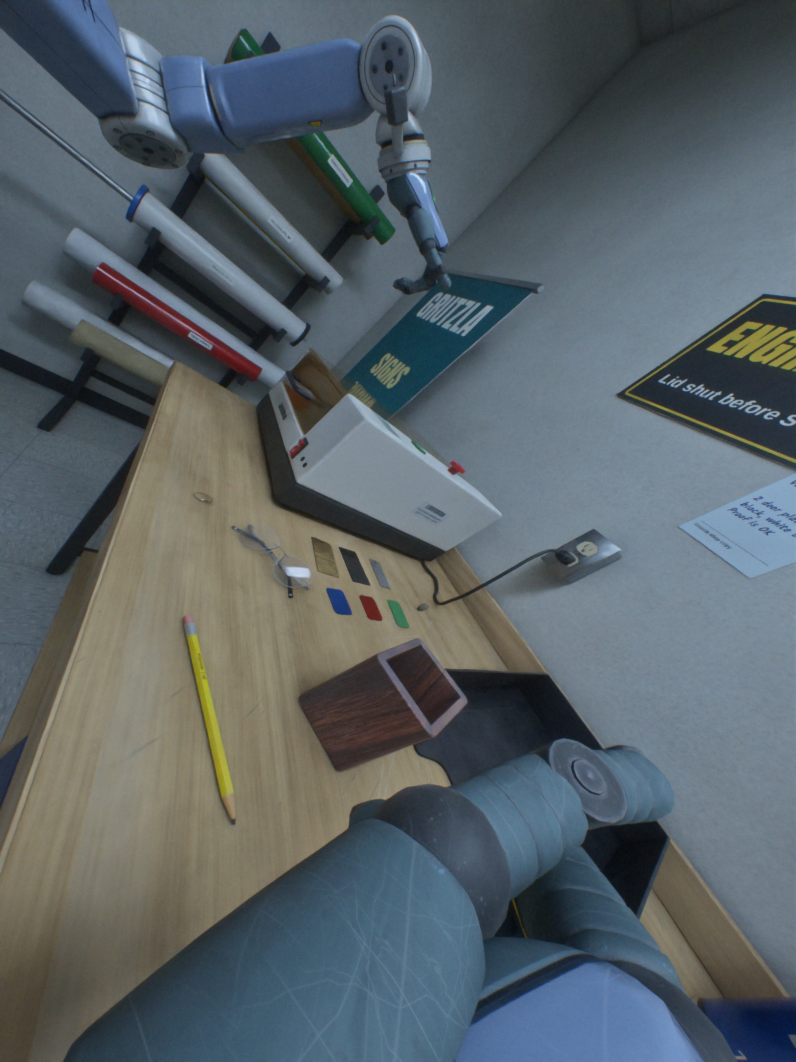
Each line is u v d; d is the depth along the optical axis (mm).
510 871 51
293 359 1875
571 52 1275
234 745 244
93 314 1414
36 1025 128
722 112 925
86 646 230
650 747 516
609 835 463
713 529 574
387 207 1484
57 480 1326
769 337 635
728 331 685
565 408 858
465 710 459
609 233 1008
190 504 409
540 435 872
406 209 465
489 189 1523
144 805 191
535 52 1254
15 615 922
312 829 237
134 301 1294
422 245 480
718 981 386
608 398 794
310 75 389
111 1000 142
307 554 497
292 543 493
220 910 180
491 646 696
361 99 397
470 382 1134
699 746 486
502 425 968
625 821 71
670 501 631
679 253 832
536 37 1228
